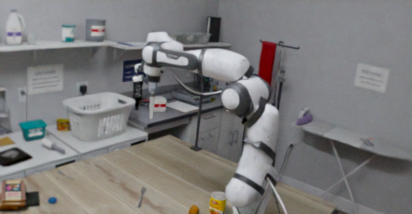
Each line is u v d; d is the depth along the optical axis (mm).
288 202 1773
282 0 3439
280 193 1861
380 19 2855
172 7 3378
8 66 2242
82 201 1563
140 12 3078
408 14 2688
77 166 1890
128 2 2939
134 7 3007
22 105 2406
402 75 2811
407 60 2762
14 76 2299
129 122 2792
